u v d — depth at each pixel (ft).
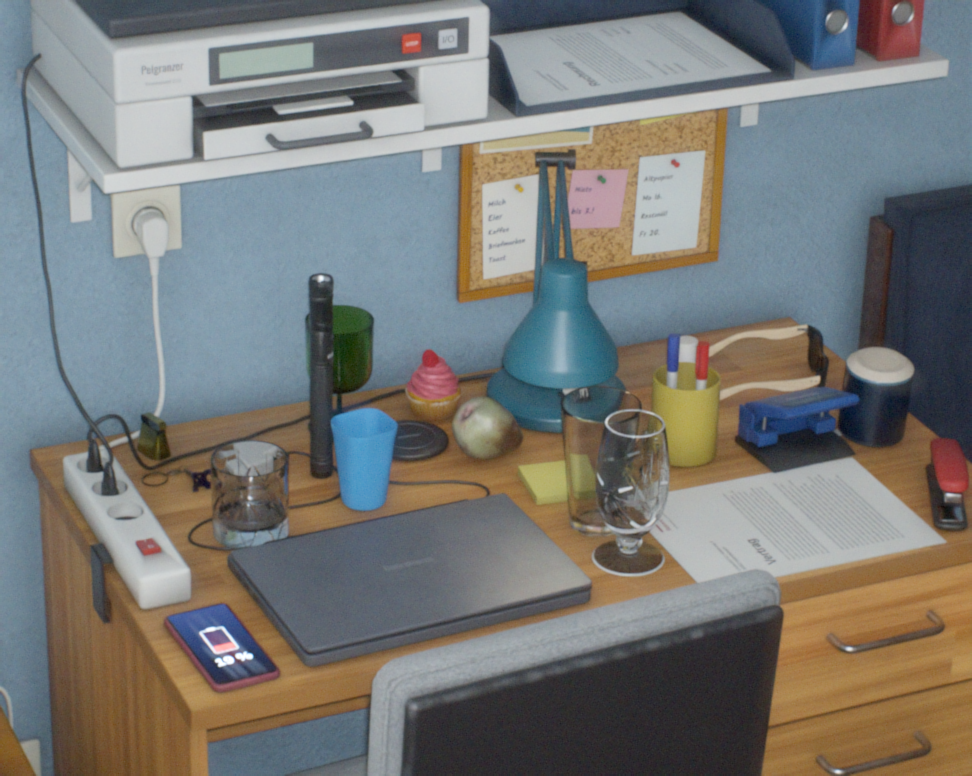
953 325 11.649
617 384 10.940
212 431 10.649
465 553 9.698
